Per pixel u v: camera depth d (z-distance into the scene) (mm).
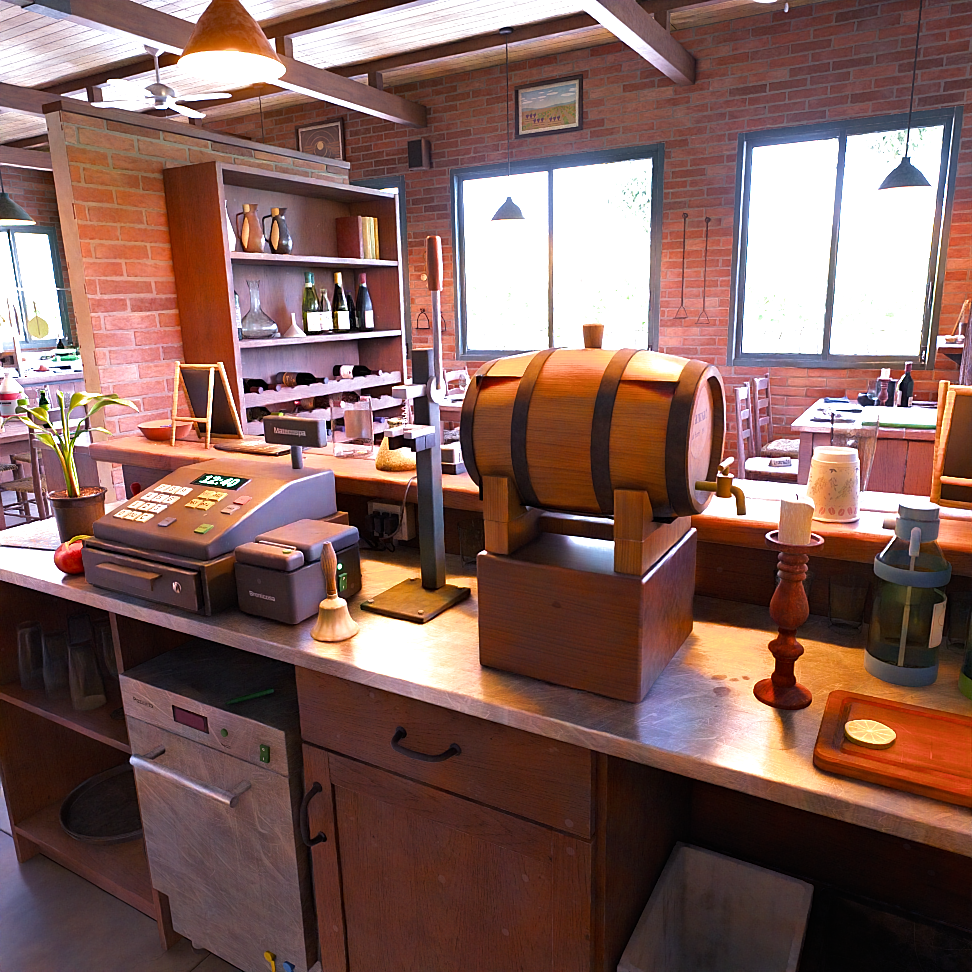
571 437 1007
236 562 1347
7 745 1974
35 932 1812
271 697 1440
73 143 2804
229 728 1398
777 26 4844
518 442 1049
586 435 998
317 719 1276
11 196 8327
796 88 4871
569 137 5669
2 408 4958
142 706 1527
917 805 818
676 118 5269
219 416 2083
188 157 3234
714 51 5057
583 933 1090
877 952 1249
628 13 4028
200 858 1546
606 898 1089
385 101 5748
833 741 907
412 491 1583
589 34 5195
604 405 989
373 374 4004
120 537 1471
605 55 5413
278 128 6995
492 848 1153
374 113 5733
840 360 5092
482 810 1135
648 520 1007
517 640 1109
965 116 4471
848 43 4677
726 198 5220
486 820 1136
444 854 1207
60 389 6876
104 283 2963
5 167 8241
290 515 1522
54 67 5605
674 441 957
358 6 4533
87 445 3145
